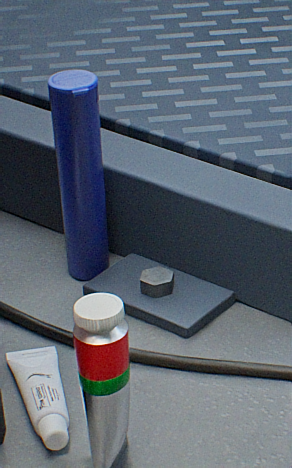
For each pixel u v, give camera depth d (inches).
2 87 26.32
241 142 23.98
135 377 21.29
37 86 26.16
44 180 24.75
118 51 27.65
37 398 20.07
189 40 28.14
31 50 27.73
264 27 28.75
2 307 22.70
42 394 20.13
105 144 24.29
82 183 22.68
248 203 22.35
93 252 23.46
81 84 21.85
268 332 22.35
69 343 21.97
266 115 24.95
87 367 17.98
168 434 20.05
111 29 28.71
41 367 20.91
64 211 23.14
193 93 25.82
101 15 29.42
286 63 27.05
